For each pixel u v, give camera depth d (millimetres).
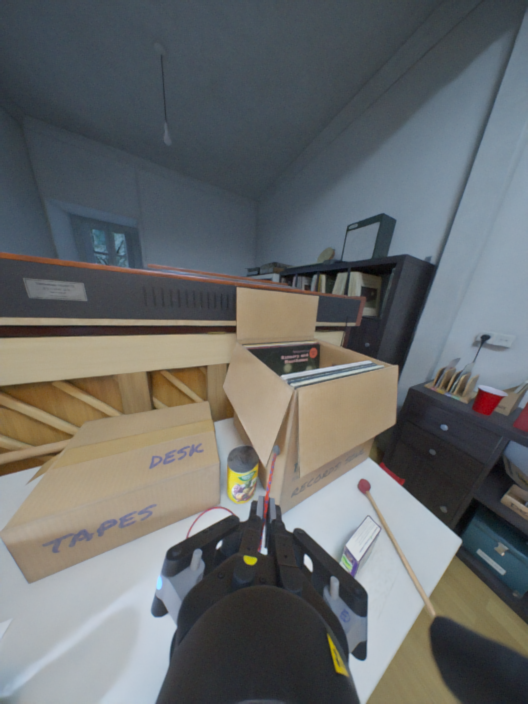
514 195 918
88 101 1829
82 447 367
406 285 1102
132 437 403
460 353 1133
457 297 1055
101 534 302
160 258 3106
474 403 856
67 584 281
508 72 849
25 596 267
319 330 826
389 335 1189
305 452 310
